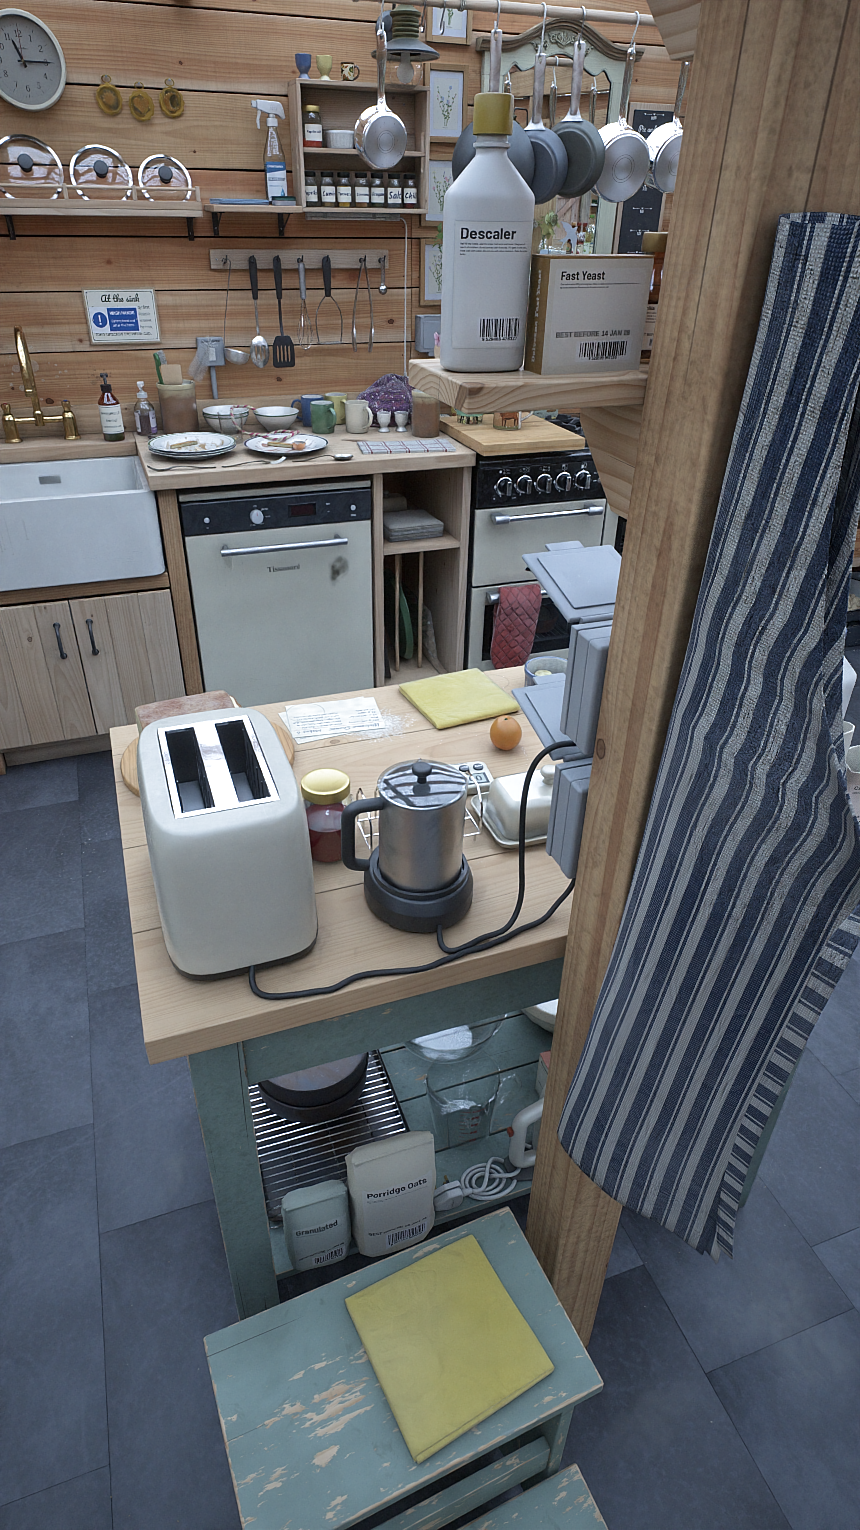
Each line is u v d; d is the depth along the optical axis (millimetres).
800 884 664
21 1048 1920
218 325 2905
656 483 665
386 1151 1258
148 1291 1495
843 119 517
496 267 622
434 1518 1018
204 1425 1332
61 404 2802
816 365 526
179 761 1014
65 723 2793
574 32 2791
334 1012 925
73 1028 1968
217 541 2684
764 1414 1355
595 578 867
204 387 2988
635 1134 851
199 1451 1304
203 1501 1254
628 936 770
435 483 3087
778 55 490
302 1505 870
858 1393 1381
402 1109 1574
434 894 966
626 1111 842
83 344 2802
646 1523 1240
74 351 2820
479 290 627
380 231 2923
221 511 2637
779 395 547
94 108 2512
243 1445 911
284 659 2967
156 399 2956
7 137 2470
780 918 682
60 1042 1935
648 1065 799
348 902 1032
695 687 647
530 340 661
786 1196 1656
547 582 858
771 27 491
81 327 2777
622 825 805
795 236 516
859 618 3695
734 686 623
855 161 533
